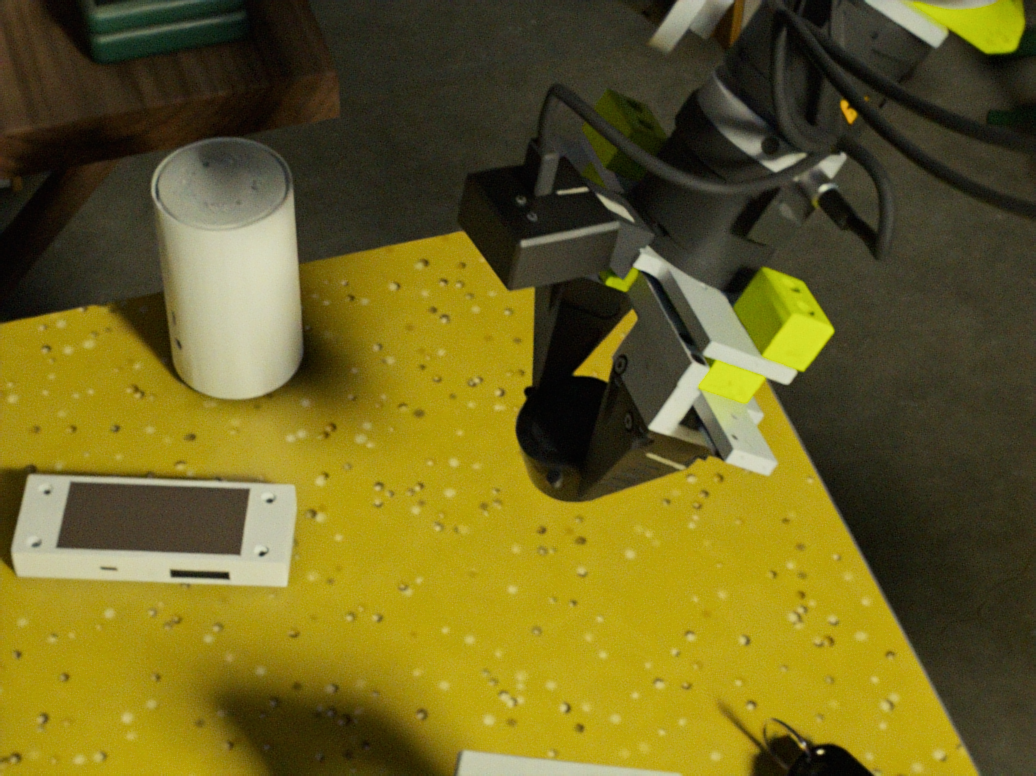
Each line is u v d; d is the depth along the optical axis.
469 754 0.792
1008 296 2.370
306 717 0.956
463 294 1.131
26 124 1.150
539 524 1.030
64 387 1.081
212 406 1.075
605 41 2.646
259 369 1.060
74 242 2.394
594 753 0.947
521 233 0.778
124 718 0.953
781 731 0.956
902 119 2.562
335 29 2.650
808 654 0.984
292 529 1.016
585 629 0.990
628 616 0.996
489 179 0.798
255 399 1.079
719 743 0.951
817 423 2.242
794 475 1.054
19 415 1.069
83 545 0.995
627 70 2.610
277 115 1.192
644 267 0.824
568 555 1.018
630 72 2.608
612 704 0.964
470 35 2.648
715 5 0.786
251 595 0.999
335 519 1.030
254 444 1.059
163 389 1.082
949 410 2.258
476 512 1.034
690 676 0.974
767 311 0.808
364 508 1.034
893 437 2.231
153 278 2.360
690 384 0.800
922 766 0.946
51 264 2.371
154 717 0.954
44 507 1.009
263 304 1.032
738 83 0.804
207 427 1.066
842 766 0.926
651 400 0.810
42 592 0.998
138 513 1.008
